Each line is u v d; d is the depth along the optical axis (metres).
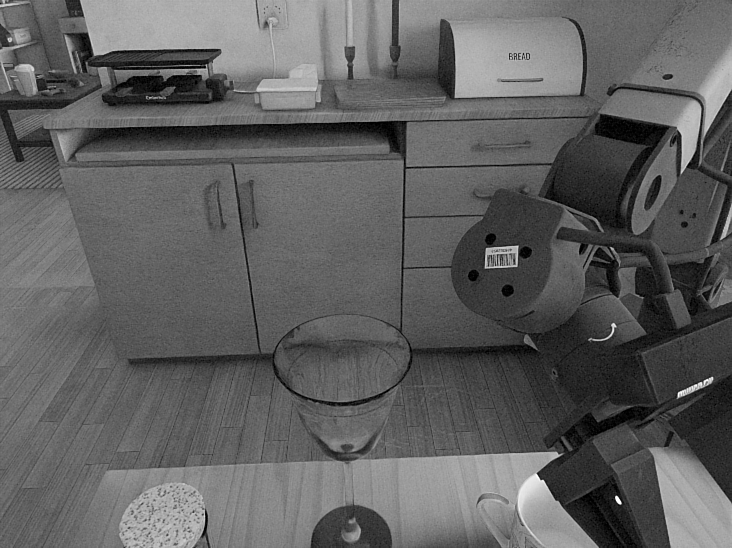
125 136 1.583
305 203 1.535
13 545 1.298
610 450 0.277
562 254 0.296
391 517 0.517
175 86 1.484
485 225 0.309
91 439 1.583
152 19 1.699
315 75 1.628
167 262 1.612
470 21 1.587
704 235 0.542
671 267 0.582
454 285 0.313
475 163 1.496
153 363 1.879
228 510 0.525
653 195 0.365
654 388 0.238
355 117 1.415
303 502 0.532
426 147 1.468
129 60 1.485
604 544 0.307
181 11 1.691
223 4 1.686
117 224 1.544
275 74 1.797
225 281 1.654
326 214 1.555
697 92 0.354
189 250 1.595
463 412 1.659
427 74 1.817
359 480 0.554
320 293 1.690
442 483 0.549
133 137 1.573
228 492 0.543
